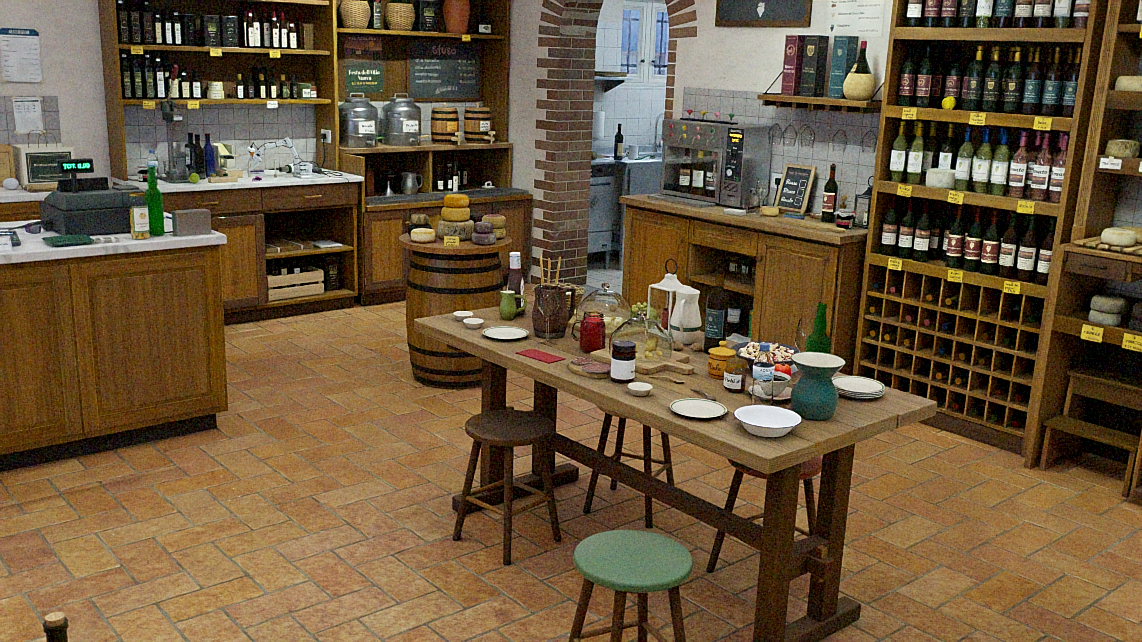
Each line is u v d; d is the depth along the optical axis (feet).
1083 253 14.456
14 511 12.945
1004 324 15.924
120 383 14.616
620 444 13.917
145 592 11.170
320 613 10.883
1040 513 13.966
